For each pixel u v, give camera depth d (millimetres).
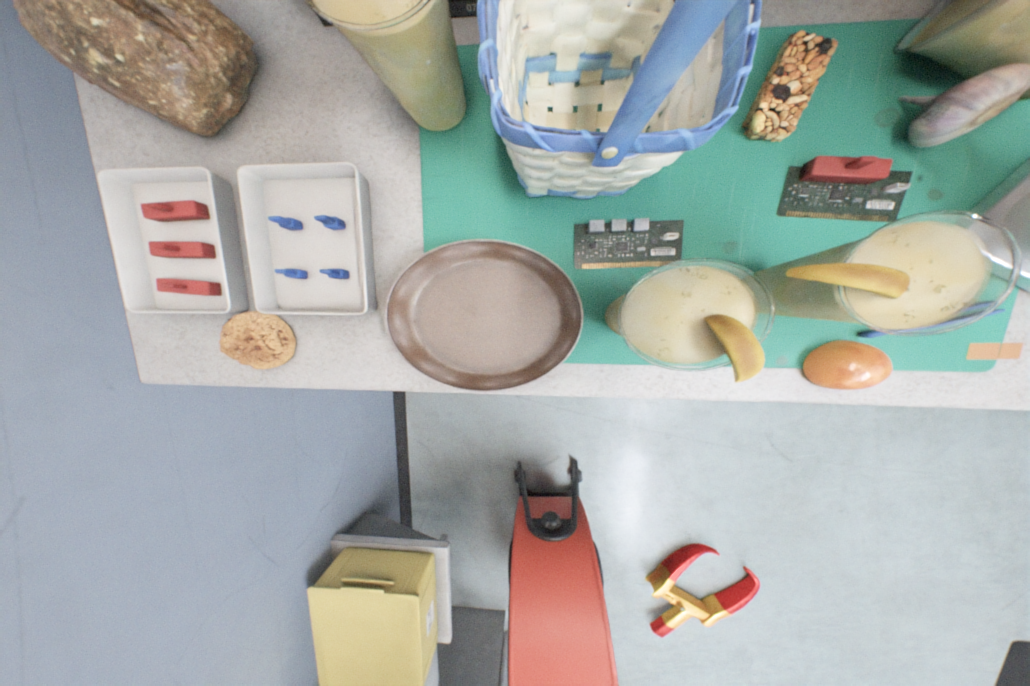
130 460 405
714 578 1297
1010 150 246
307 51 275
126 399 400
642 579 1326
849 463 1163
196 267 316
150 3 214
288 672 684
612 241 280
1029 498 1134
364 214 281
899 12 237
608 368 306
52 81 332
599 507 1279
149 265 320
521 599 662
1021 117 242
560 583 682
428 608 745
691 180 268
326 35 271
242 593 569
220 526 525
